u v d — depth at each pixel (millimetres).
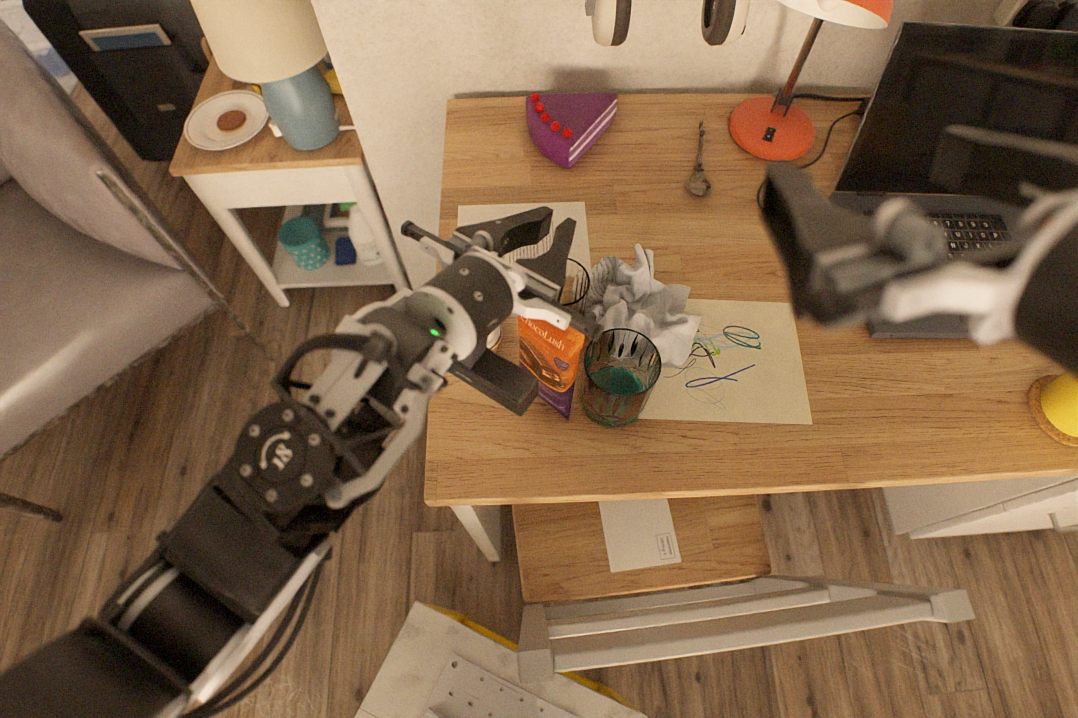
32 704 208
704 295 726
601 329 394
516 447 639
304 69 918
